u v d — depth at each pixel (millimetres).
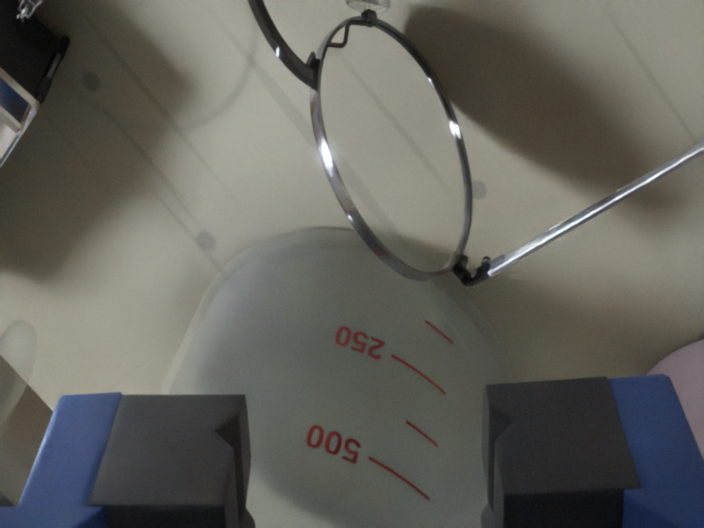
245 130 352
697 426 332
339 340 330
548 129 331
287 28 333
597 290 353
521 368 374
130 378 414
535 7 313
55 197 381
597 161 332
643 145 326
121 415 97
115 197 375
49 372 421
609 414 95
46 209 384
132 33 344
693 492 85
